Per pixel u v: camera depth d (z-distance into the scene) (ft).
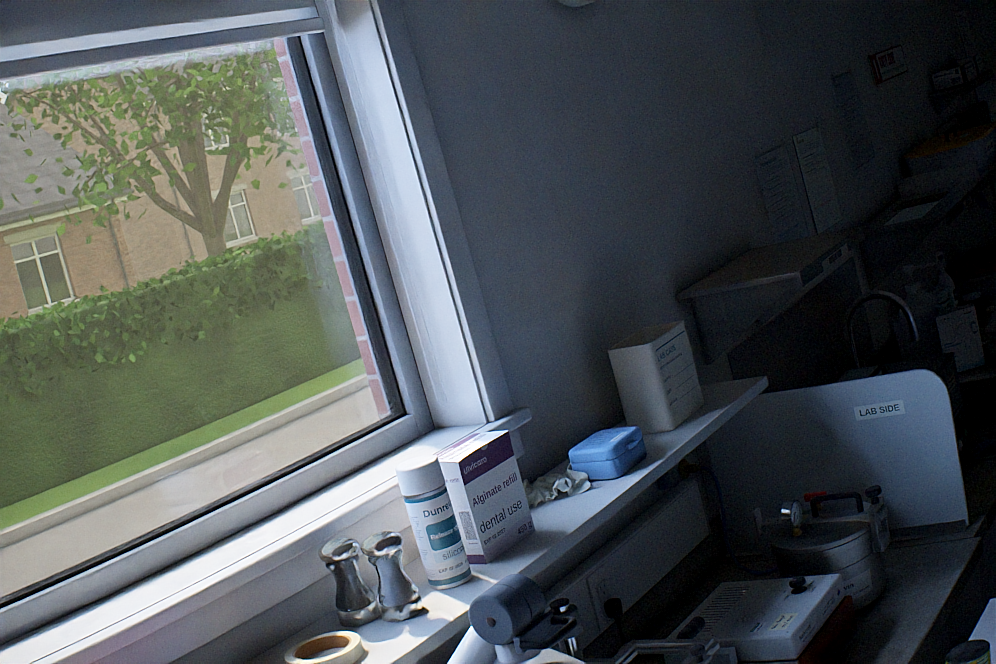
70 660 4.518
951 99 14.623
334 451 6.617
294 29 6.928
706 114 9.781
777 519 7.227
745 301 8.640
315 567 5.699
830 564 6.706
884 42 13.728
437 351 7.067
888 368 8.915
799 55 11.570
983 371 10.588
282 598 5.503
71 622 4.973
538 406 7.316
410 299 7.133
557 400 7.469
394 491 6.100
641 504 7.904
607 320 8.065
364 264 7.124
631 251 8.472
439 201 6.995
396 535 5.447
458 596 5.507
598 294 8.052
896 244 11.465
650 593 7.654
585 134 8.365
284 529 5.780
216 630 5.181
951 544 7.158
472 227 7.235
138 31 6.132
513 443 7.002
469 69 7.562
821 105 11.724
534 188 7.782
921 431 7.475
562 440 7.417
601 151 8.468
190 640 5.064
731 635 6.150
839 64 12.376
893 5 14.354
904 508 7.598
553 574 7.065
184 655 5.063
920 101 14.338
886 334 11.847
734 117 10.160
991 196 16.169
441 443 6.742
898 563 7.216
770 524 7.202
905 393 7.524
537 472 7.168
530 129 7.896
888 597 6.770
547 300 7.619
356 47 7.104
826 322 10.700
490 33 7.812
